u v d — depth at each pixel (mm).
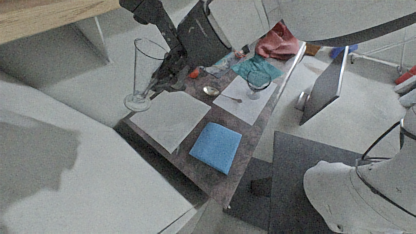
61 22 141
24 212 81
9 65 251
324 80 1408
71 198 113
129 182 214
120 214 137
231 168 391
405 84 1646
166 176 438
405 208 179
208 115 510
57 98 330
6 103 167
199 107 533
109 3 166
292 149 443
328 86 1192
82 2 147
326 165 368
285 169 405
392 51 2059
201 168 392
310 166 409
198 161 405
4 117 142
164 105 542
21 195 88
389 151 1268
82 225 99
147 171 337
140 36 430
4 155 104
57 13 136
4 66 248
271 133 1401
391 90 1764
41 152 135
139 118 504
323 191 317
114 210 136
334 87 1051
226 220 974
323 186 319
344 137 1362
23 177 100
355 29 58
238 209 1003
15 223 74
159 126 482
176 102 553
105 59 373
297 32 81
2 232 67
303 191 369
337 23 59
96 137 291
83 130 273
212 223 965
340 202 277
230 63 713
